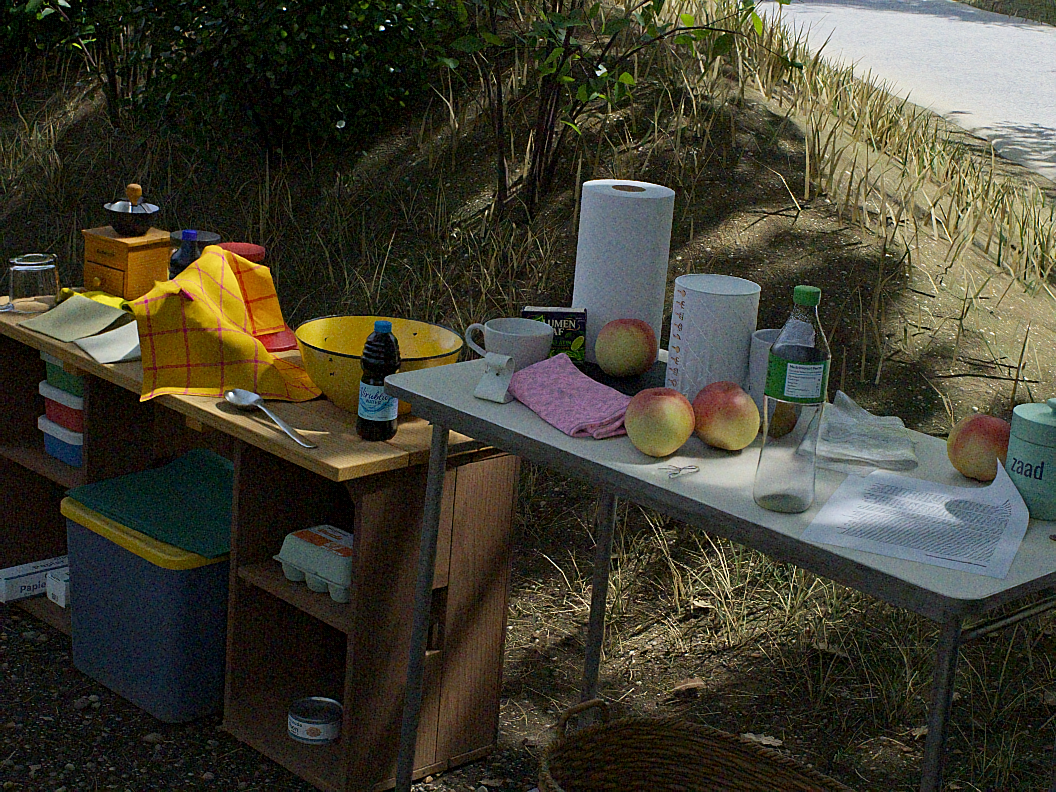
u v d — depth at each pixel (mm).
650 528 3713
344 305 4502
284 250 4733
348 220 4709
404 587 2925
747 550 3613
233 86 5080
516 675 3435
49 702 3213
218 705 3205
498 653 3100
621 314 2742
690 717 3291
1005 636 3362
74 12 5637
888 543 2178
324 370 2954
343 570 2945
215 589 3128
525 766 3134
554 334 2733
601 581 2955
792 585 3525
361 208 4719
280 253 4732
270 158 4965
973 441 2383
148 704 3179
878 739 3191
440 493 2661
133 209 3517
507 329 2690
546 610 3597
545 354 2637
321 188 4837
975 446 2382
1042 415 2298
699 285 2601
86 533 3218
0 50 5555
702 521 2304
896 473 2418
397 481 2862
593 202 2721
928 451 2513
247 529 3069
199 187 5058
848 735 3206
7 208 5361
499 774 3102
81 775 2995
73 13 5642
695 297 2570
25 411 3558
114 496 3278
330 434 2903
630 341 2674
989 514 2298
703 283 2614
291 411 2993
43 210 5283
